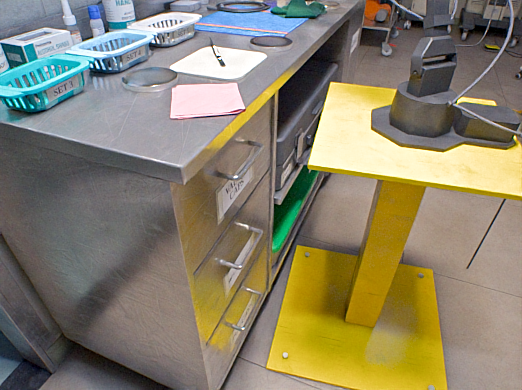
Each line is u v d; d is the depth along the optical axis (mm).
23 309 926
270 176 910
